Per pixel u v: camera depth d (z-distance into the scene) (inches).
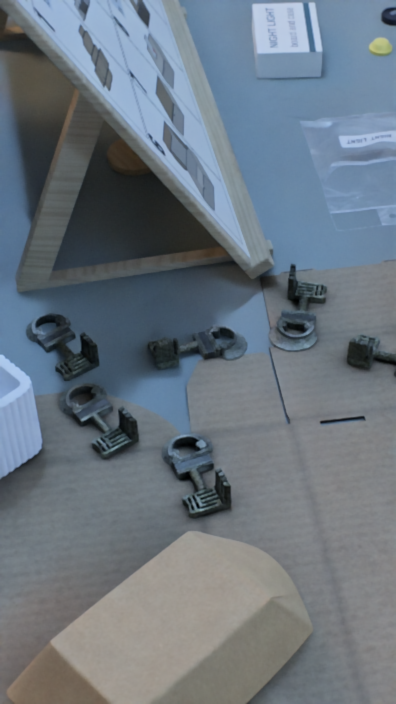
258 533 34.23
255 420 36.94
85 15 38.49
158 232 42.80
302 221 43.09
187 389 37.80
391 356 38.26
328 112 47.27
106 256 42.02
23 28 33.05
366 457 35.95
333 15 51.75
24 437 35.36
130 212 43.53
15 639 32.11
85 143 37.49
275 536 34.15
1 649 31.92
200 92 46.48
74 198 38.78
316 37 48.67
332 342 39.05
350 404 37.31
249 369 38.32
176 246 42.31
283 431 36.65
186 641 29.97
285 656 31.42
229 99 47.91
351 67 49.23
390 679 31.21
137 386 38.07
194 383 37.96
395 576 33.24
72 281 41.02
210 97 46.08
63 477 35.61
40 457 36.12
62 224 39.37
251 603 30.66
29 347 39.23
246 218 41.62
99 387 37.42
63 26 35.53
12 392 34.45
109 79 36.89
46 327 39.81
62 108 47.66
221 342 38.65
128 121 36.24
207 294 40.73
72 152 37.62
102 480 35.52
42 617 32.54
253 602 30.67
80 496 35.15
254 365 38.42
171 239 42.55
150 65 42.77
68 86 48.62
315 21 49.42
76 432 36.72
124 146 45.63
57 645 29.93
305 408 37.23
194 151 41.66
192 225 43.02
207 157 42.92
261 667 30.86
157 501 35.00
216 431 36.69
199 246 42.30
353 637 32.03
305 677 31.28
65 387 38.08
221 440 36.45
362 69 49.13
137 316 40.09
